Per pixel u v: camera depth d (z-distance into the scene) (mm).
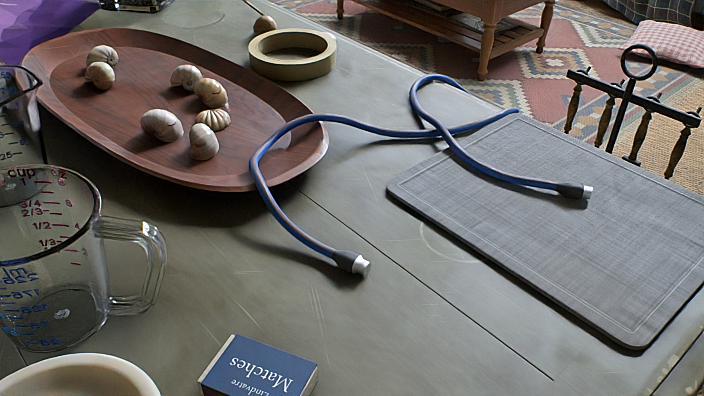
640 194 454
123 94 561
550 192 455
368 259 400
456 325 355
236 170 464
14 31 702
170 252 403
